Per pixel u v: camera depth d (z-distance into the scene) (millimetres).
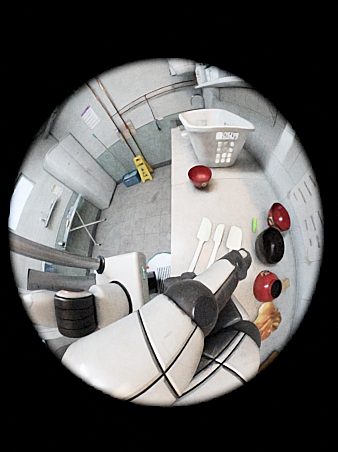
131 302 269
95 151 1391
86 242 1874
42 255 122
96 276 365
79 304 125
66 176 1055
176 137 695
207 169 371
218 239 314
